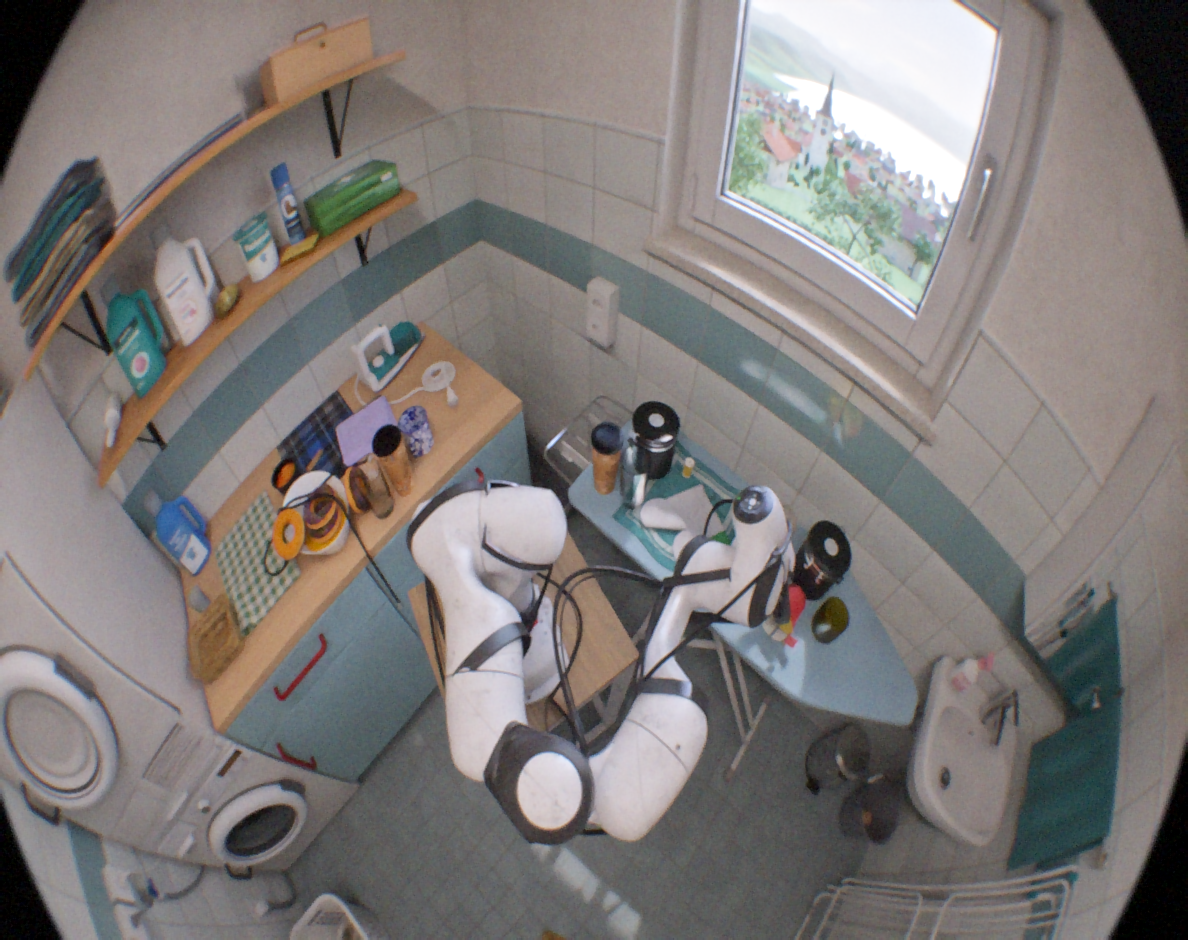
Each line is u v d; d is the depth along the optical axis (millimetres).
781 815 1331
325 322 1081
